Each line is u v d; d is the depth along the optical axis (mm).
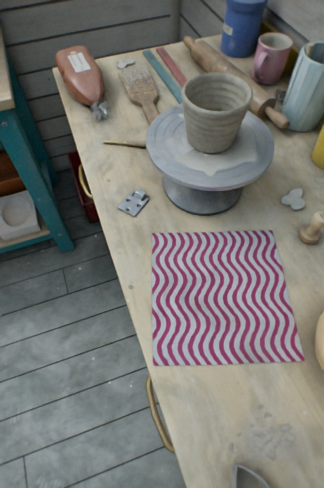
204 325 475
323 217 502
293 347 456
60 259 1551
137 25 1345
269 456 387
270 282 510
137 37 1386
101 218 585
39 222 1412
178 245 550
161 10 1328
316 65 580
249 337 465
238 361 447
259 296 498
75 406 1208
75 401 1217
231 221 577
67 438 1157
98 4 1232
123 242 557
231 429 404
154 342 463
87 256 1558
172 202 596
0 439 1153
